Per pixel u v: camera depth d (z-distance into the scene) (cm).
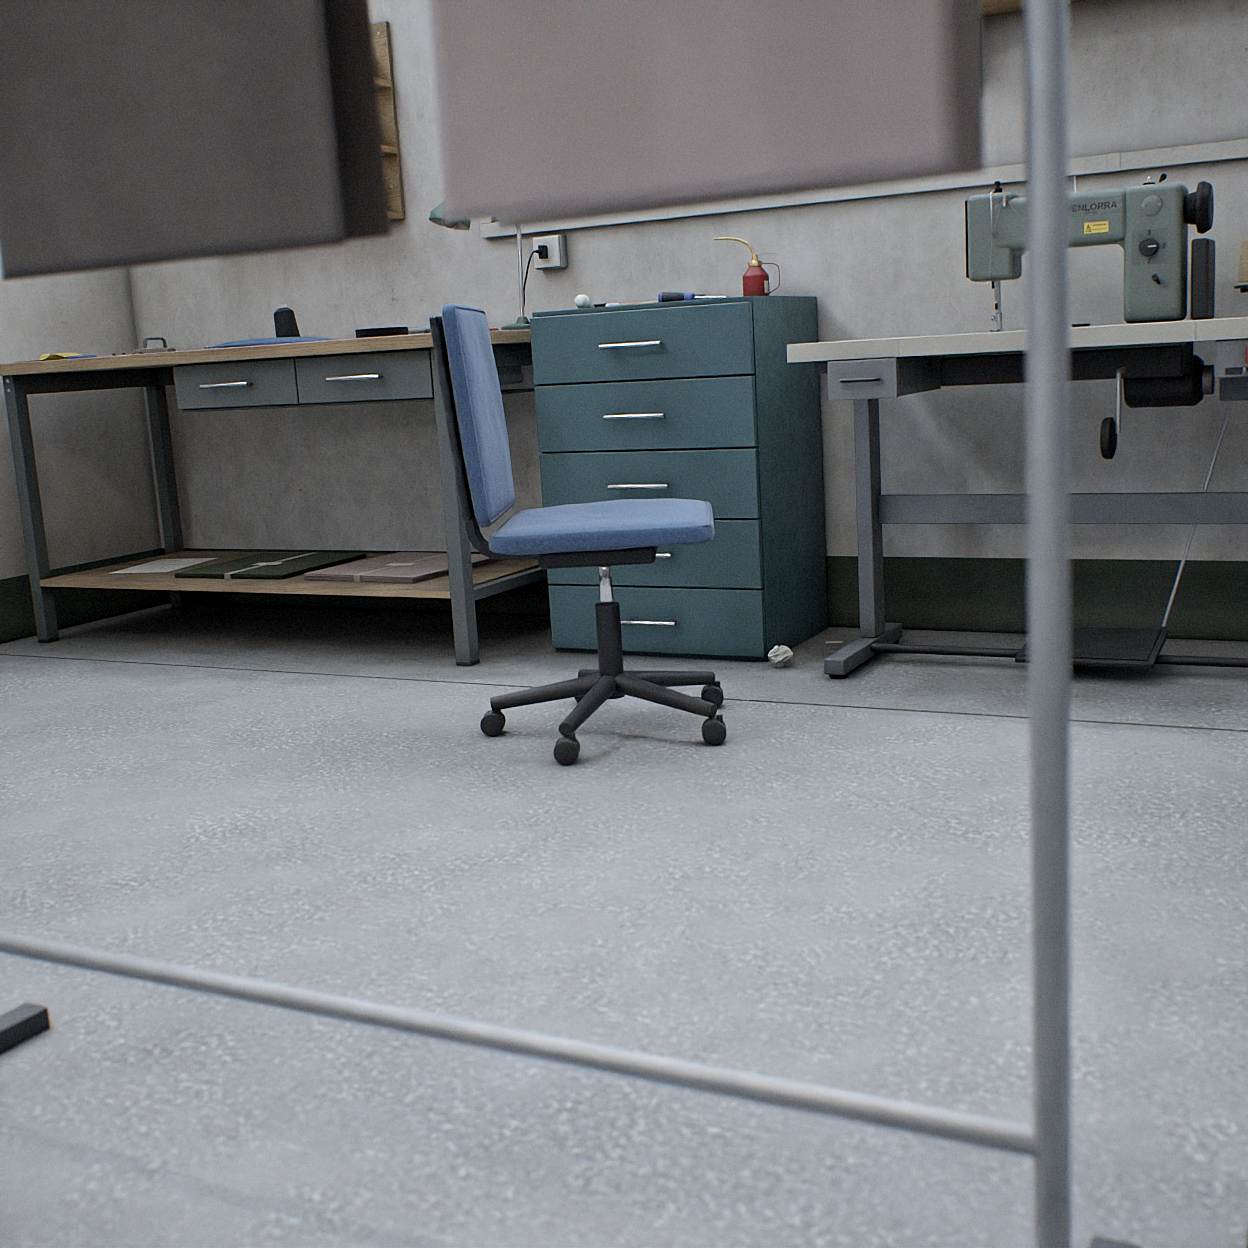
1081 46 352.2
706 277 407.6
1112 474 367.7
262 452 492.7
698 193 93.6
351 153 112.4
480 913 213.8
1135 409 362.3
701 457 366.1
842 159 89.2
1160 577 367.1
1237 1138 143.6
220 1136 155.5
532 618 451.9
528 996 185.1
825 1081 159.4
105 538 499.5
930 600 395.7
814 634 399.2
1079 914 200.3
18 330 465.4
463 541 381.5
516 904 216.4
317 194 108.0
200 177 112.5
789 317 375.3
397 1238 135.5
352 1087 164.4
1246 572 357.6
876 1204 136.3
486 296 441.2
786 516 378.1
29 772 307.0
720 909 209.8
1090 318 363.0
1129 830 232.1
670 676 318.5
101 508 497.5
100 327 494.4
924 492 390.8
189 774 298.0
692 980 186.8
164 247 115.4
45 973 201.5
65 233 120.0
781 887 216.8
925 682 338.6
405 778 285.7
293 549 494.6
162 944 209.3
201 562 474.2
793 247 394.5
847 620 407.8
